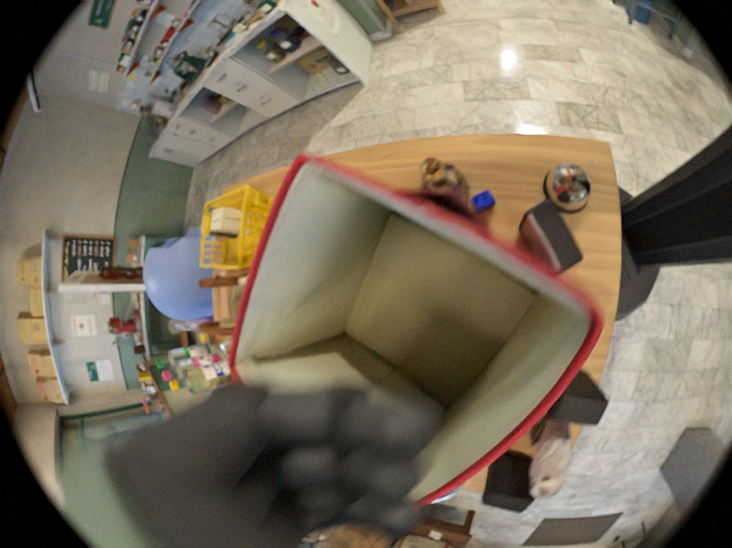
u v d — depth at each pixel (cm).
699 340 43.0
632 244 55.0
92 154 132.9
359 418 5.7
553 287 11.8
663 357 58.0
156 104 127.2
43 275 83.2
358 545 80.1
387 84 137.0
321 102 165.7
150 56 89.7
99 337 166.9
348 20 111.6
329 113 160.6
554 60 82.3
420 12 122.6
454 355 37.2
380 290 42.3
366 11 109.1
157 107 129.8
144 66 103.6
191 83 125.0
